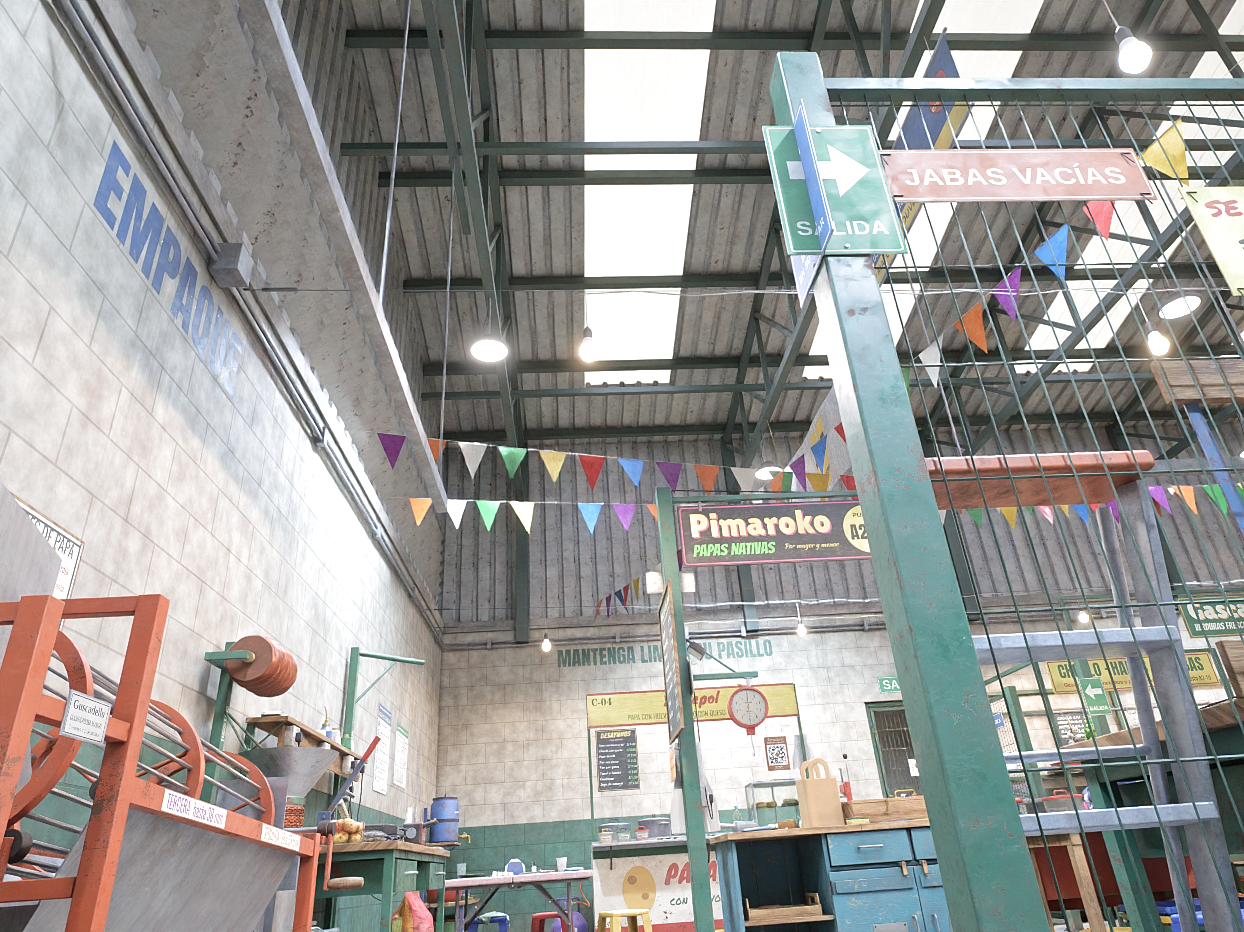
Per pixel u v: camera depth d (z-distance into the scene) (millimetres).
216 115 3620
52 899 1261
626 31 6228
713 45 6287
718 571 9625
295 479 4276
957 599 1047
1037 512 10205
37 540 1386
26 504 2123
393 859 3273
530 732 8575
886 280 8342
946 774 947
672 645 3979
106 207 2562
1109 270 8517
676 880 6529
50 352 2257
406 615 7074
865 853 3825
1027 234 7928
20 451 2118
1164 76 6884
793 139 1425
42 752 1876
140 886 1557
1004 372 9811
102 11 2542
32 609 1150
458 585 9421
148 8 3039
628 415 9949
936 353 4260
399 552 6773
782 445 10470
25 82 2189
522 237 7734
